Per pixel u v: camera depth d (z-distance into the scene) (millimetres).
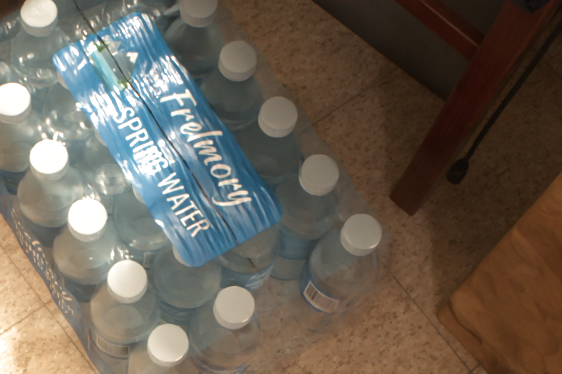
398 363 1162
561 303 958
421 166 1110
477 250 1193
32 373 1158
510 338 1072
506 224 1201
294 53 1250
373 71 1245
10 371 1158
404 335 1169
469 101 973
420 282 1184
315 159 993
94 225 977
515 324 1047
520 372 1100
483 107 965
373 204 1205
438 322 1173
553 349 1019
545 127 1230
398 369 1160
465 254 1192
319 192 994
